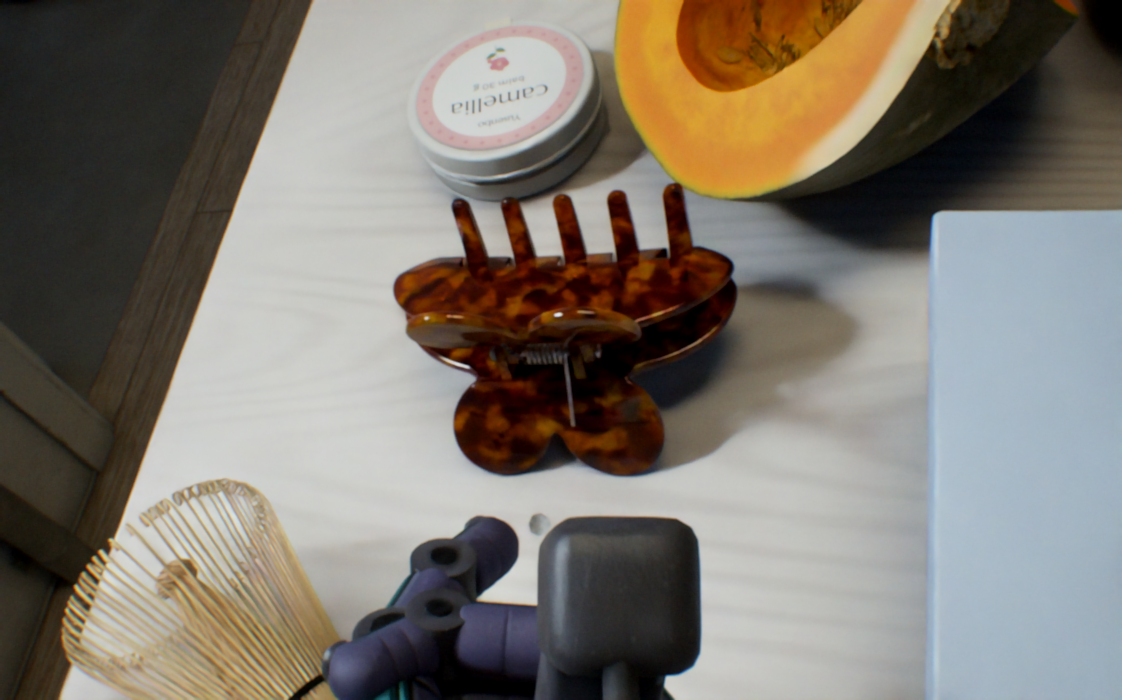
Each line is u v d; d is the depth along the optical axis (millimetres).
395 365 347
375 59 436
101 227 1697
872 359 307
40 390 1314
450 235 372
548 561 94
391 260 373
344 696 161
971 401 223
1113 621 192
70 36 2030
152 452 352
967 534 208
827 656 264
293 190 405
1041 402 219
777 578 278
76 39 2019
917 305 313
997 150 336
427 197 385
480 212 375
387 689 163
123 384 1501
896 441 291
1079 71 345
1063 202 320
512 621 169
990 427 219
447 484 318
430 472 322
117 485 1405
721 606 278
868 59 268
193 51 1899
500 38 386
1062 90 343
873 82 268
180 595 278
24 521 1204
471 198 380
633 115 330
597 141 376
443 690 176
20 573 1288
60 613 1316
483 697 175
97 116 1864
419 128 370
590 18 418
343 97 428
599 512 301
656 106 323
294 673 253
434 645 167
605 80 396
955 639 198
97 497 1402
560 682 101
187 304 1556
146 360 1515
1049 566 201
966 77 284
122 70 1923
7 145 1885
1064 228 240
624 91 333
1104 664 189
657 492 300
